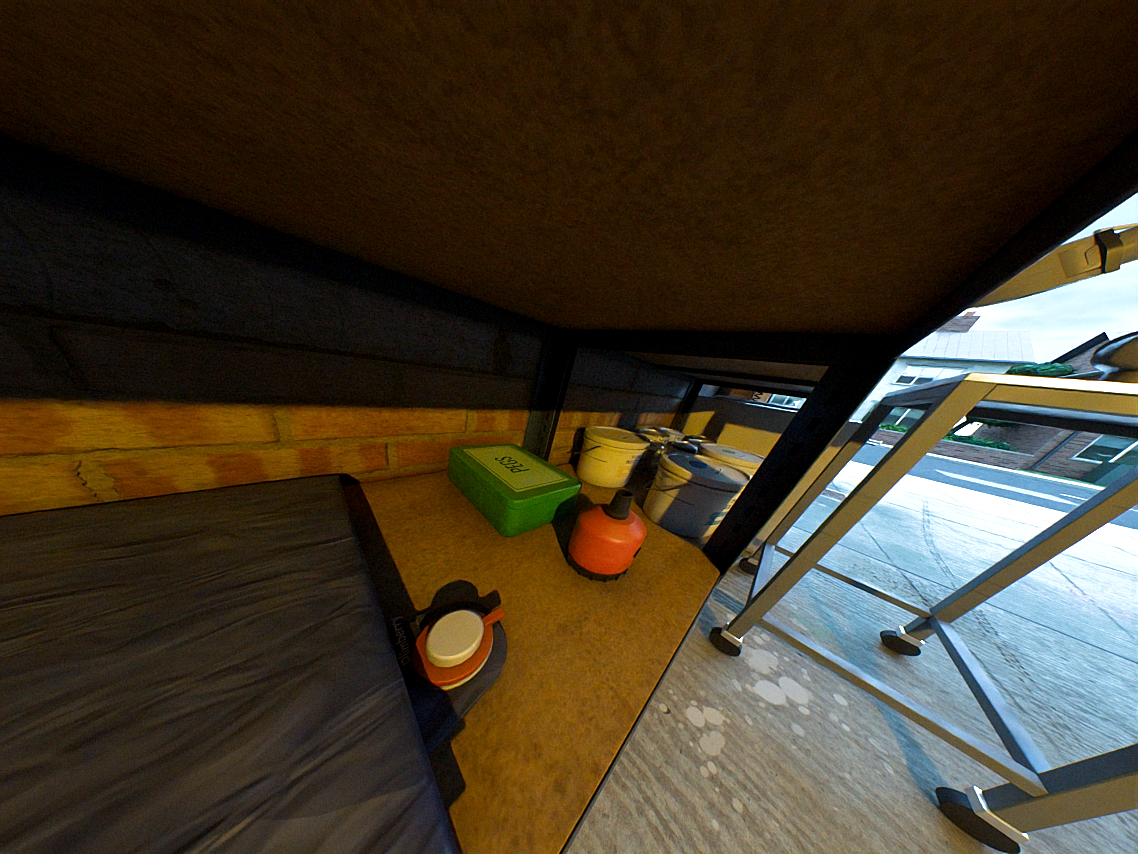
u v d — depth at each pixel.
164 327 0.216
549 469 0.395
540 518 0.333
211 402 0.252
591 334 0.439
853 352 0.235
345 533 0.230
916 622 0.692
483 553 0.280
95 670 0.121
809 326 0.235
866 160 0.079
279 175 0.140
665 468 0.456
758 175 0.090
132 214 0.182
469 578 0.245
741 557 1.040
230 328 0.238
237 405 0.264
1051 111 0.060
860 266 0.132
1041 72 0.055
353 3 0.063
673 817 0.376
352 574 0.190
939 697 0.616
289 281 0.248
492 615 0.199
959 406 0.355
